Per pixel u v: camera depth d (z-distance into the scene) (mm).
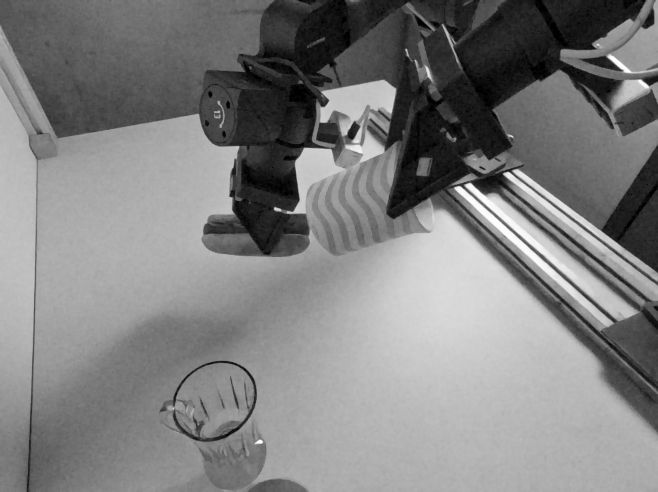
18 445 482
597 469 501
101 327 621
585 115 1204
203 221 788
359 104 1128
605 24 271
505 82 296
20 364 544
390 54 1875
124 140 976
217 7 1468
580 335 630
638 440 526
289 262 719
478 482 487
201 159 930
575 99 1217
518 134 1433
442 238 770
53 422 524
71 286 673
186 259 719
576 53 272
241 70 1640
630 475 498
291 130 462
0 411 466
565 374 585
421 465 498
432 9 557
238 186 488
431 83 290
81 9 1318
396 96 378
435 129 304
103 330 617
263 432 520
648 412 551
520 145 1438
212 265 711
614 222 1208
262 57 449
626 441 525
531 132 1383
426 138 309
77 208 805
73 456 498
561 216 758
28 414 525
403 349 605
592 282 704
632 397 565
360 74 1875
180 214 800
